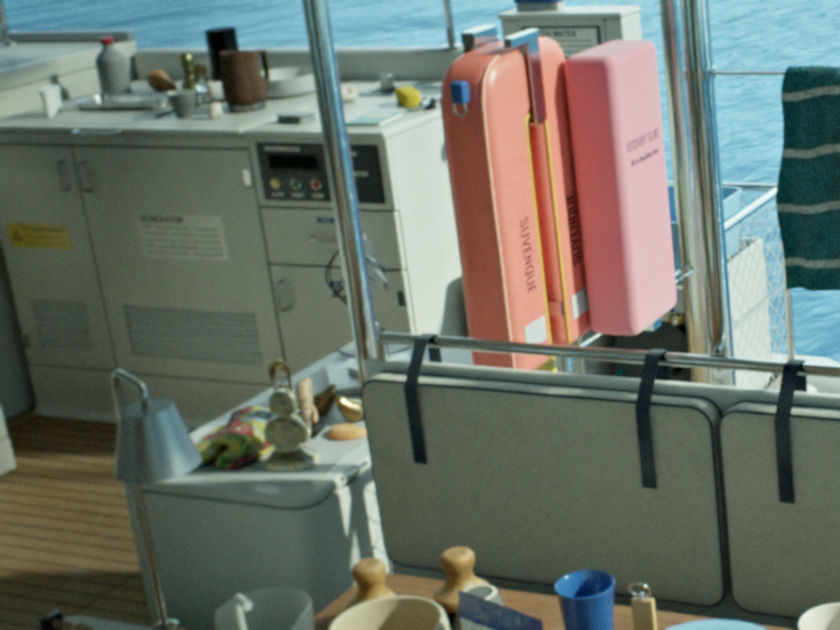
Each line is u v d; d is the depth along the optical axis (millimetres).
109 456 4840
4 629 3830
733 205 4727
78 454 4873
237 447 3034
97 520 4398
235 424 3176
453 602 2137
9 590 4026
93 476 4699
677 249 4497
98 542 4261
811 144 2448
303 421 3165
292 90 4994
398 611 1930
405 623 1937
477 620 1835
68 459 4840
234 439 3038
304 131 4488
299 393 3146
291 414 3015
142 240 4858
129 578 4051
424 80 5170
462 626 1855
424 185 4595
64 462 4819
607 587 2068
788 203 2504
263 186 4612
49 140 4868
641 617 2093
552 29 4781
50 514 4458
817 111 2435
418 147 4555
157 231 4824
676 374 4563
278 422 3000
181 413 5031
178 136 4676
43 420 5177
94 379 5125
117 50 5247
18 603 3955
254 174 4616
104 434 5019
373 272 3238
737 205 4757
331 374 3466
